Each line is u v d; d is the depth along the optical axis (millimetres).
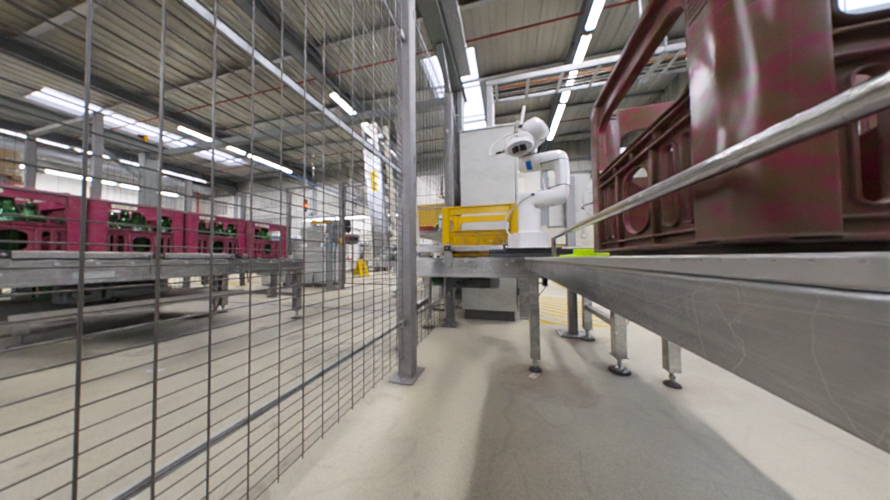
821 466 522
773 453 557
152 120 6094
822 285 61
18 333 1258
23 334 1271
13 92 5015
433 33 2140
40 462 543
